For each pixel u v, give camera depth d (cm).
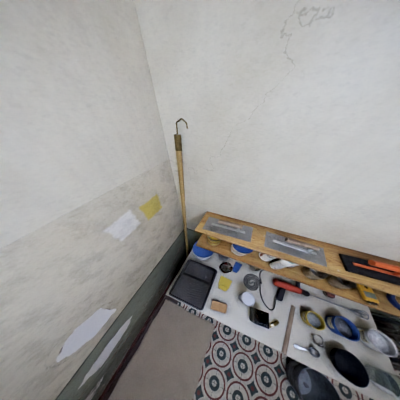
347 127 30.4
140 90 35.4
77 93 24.9
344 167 37.1
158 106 42.4
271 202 58.1
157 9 26.8
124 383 106.8
